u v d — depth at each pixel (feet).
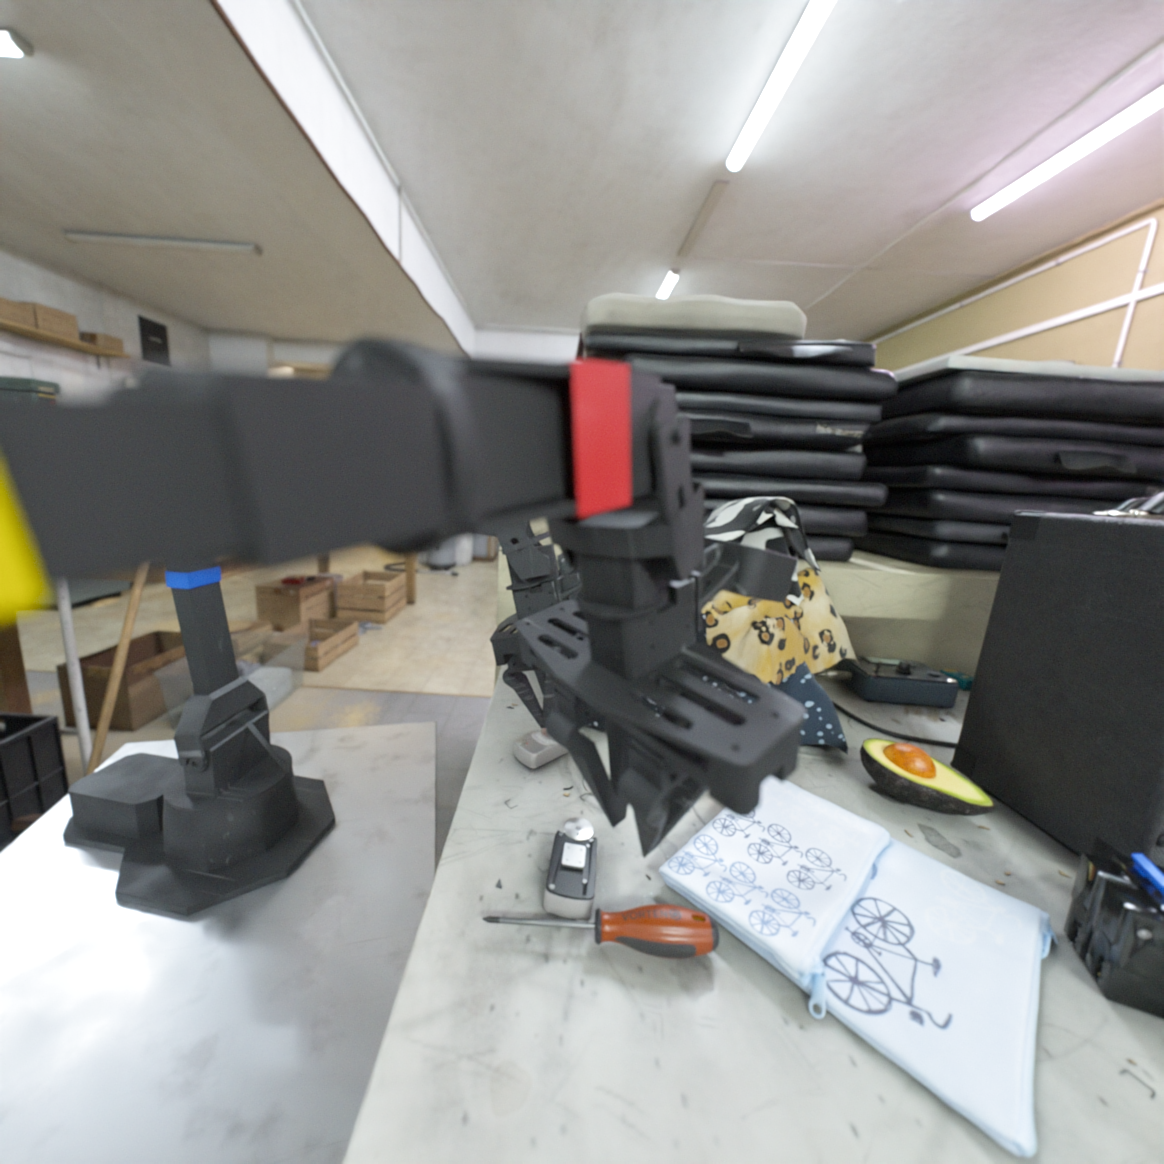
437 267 11.611
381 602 10.721
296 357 16.752
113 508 0.168
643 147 7.428
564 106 6.716
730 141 7.180
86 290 12.004
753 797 0.528
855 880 1.093
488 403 0.348
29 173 7.627
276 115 5.459
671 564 0.602
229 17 4.336
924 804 1.402
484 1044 0.772
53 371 11.351
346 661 8.636
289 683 7.375
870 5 5.076
